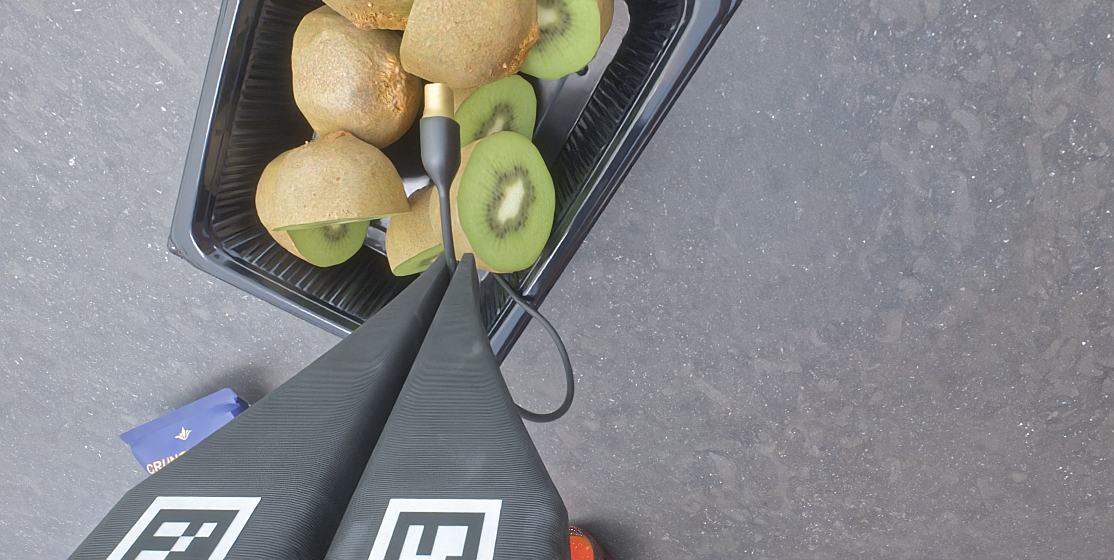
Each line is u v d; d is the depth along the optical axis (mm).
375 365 110
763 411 319
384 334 121
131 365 330
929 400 308
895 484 340
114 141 262
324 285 248
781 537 370
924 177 248
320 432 93
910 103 233
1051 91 227
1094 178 243
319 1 206
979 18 216
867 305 281
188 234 222
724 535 373
